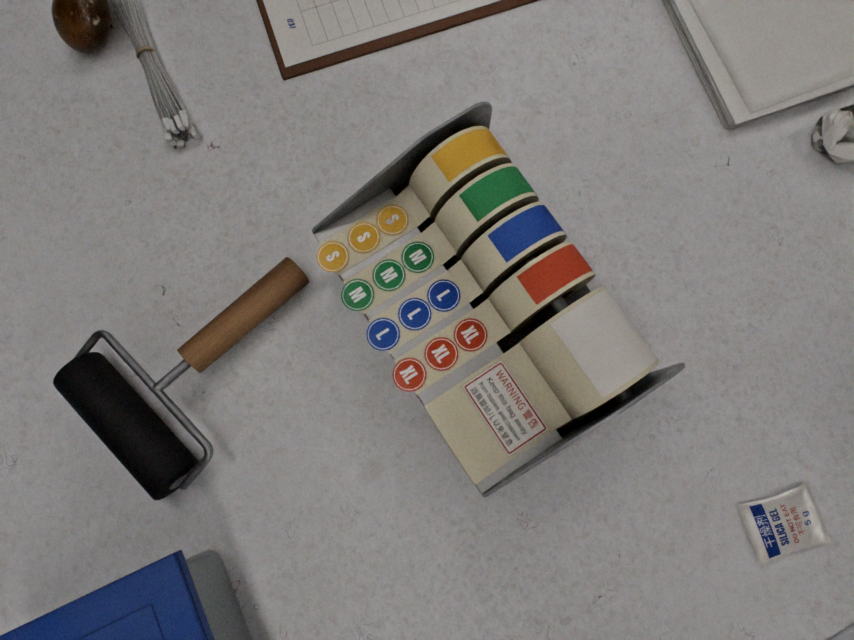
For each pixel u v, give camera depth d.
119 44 0.533
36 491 0.456
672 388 0.468
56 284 0.489
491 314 0.433
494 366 0.429
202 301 0.485
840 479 0.453
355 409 0.466
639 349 0.396
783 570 0.440
